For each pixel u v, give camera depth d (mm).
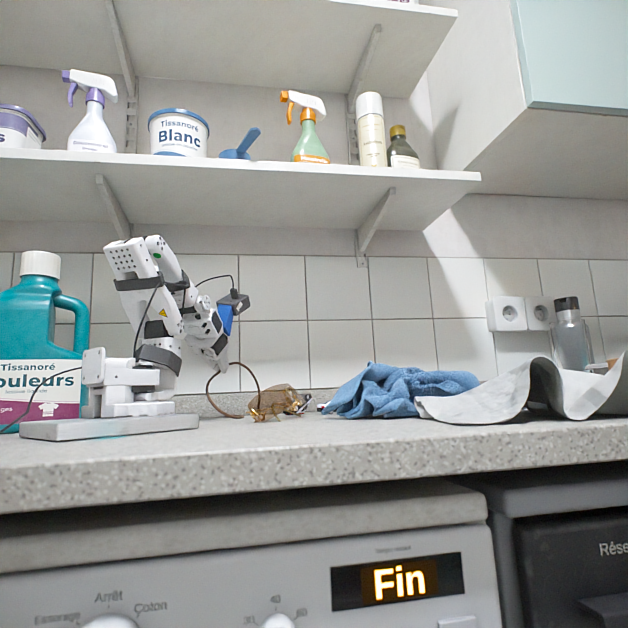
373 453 311
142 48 929
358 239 1025
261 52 954
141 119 1001
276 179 776
